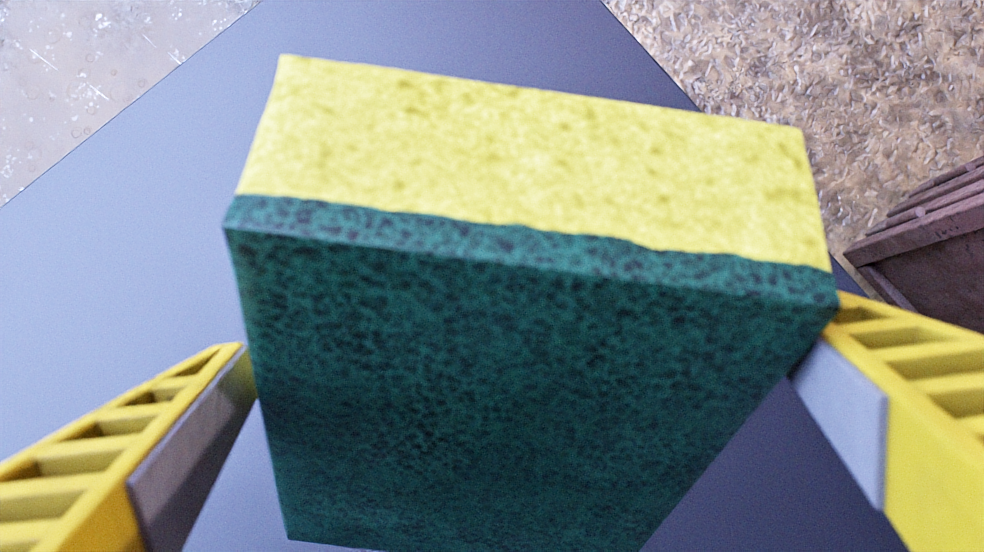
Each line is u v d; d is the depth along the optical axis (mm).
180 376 118
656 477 129
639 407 111
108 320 466
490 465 129
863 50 1286
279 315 99
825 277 94
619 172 100
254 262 91
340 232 88
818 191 1257
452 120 102
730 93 1280
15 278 470
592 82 479
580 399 111
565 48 483
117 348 464
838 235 1248
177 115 481
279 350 106
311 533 159
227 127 480
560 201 96
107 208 475
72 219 474
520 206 94
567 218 94
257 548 448
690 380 105
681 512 447
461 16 486
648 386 107
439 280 92
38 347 465
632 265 91
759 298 91
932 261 1053
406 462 130
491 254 89
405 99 102
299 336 103
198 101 482
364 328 100
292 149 95
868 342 101
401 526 153
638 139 104
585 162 100
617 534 149
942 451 74
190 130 480
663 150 103
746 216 99
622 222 95
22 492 86
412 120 100
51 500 86
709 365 102
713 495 447
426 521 150
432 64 483
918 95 1275
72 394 461
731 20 1296
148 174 477
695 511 446
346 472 135
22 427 459
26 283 470
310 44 486
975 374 85
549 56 482
